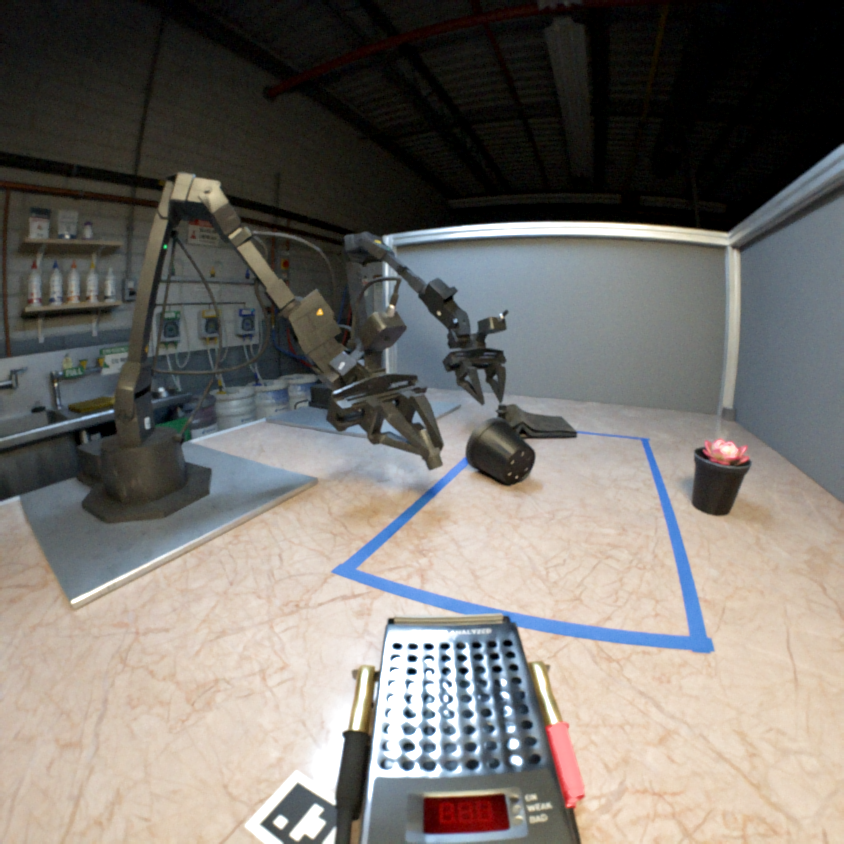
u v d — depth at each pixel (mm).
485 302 1244
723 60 1306
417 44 2070
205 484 478
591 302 1090
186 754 132
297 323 497
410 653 193
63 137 1005
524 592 304
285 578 322
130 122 1283
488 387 1302
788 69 1376
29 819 70
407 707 154
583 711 174
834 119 1371
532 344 1205
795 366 535
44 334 1178
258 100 2021
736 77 1672
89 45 922
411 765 134
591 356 1126
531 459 542
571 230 1030
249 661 216
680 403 1019
